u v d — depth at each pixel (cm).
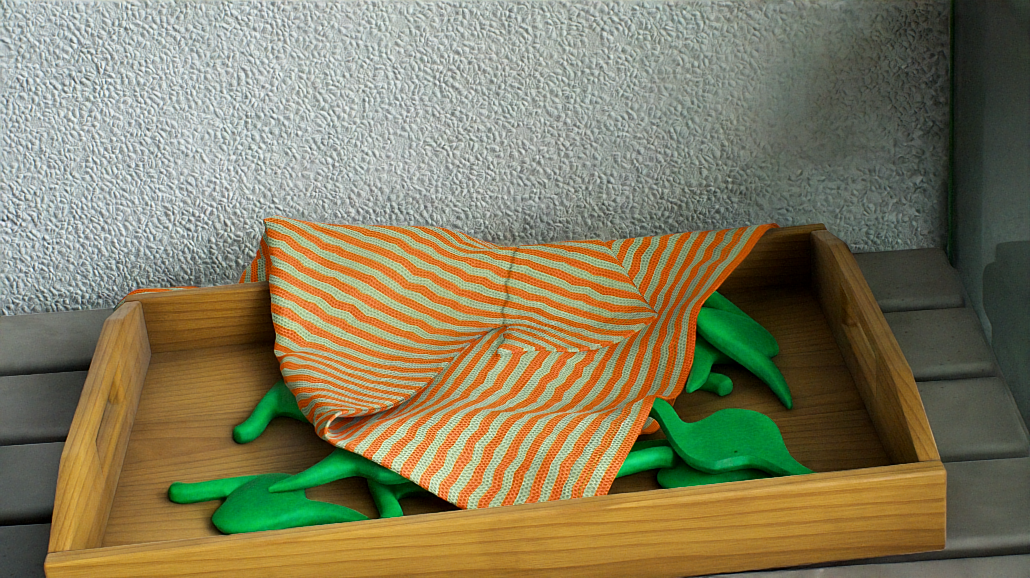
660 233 128.8
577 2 121.9
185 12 122.7
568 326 109.8
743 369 106.8
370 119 125.6
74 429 96.4
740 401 103.6
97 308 132.0
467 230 128.9
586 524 89.1
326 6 122.4
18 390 114.5
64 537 90.2
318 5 122.4
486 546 89.3
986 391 103.9
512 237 129.1
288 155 126.9
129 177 127.8
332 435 99.5
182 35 123.4
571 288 112.0
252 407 108.0
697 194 127.5
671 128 125.5
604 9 122.1
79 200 128.6
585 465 95.1
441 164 126.9
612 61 123.6
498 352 105.6
